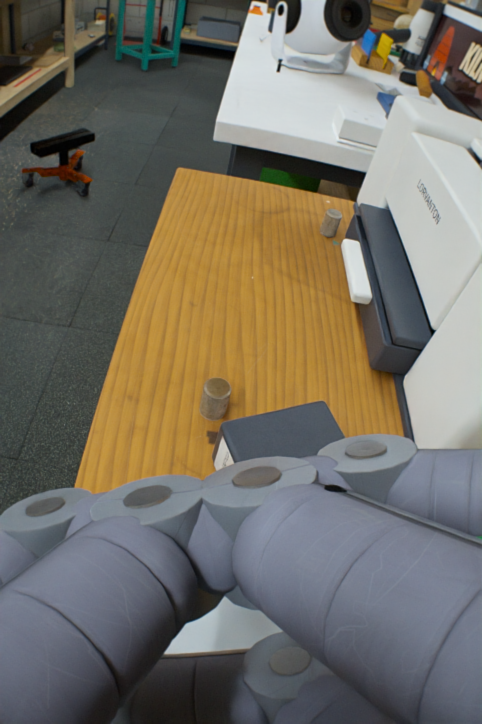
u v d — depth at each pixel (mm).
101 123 2534
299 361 352
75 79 3050
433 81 852
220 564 72
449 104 829
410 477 75
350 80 790
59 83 2957
